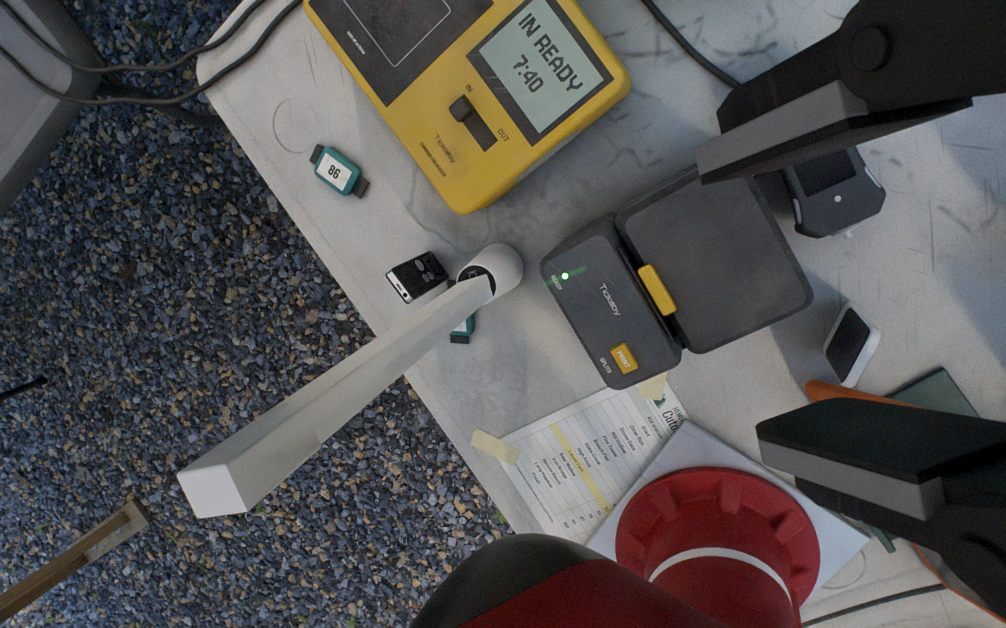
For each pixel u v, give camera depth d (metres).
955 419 0.090
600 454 0.652
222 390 1.794
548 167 0.585
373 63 0.530
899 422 0.095
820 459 0.094
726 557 0.528
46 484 2.241
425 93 0.524
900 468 0.079
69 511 2.233
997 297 0.498
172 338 1.801
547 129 0.501
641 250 0.478
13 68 0.754
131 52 1.572
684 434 0.607
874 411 0.103
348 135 0.639
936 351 0.524
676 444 0.612
